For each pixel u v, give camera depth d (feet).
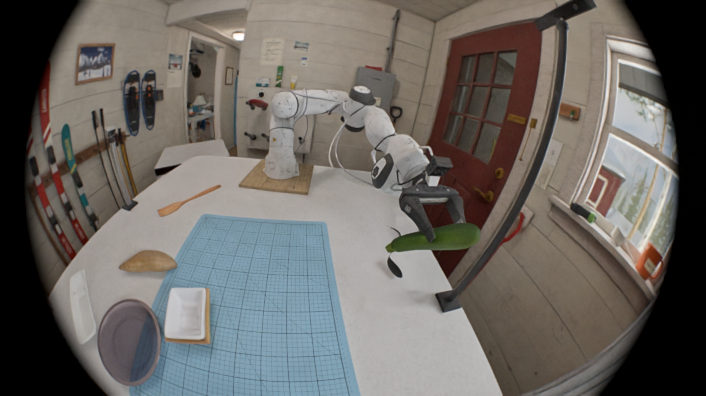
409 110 5.937
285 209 2.112
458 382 0.616
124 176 2.805
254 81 4.857
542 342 1.033
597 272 0.690
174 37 3.548
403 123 6.135
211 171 2.543
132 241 0.950
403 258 1.717
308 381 0.635
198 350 0.565
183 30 3.819
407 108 5.898
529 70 1.856
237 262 1.286
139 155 3.607
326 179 3.040
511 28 1.938
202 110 10.163
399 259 1.699
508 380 1.138
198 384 0.373
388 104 5.462
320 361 0.768
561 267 1.268
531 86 1.894
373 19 4.407
